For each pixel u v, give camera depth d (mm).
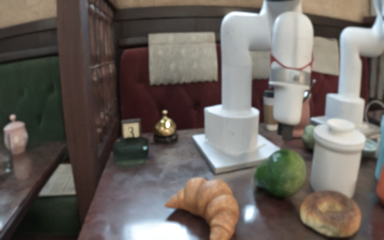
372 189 384
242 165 520
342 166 360
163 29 1218
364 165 476
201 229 348
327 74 1300
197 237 332
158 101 1156
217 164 516
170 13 1195
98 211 389
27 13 1077
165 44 1142
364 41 630
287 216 357
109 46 1023
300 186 371
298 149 599
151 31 1210
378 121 799
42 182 504
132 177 505
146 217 378
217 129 586
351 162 355
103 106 858
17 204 387
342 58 693
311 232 314
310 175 469
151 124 1158
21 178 483
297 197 402
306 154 567
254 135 568
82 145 579
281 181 373
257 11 1264
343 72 693
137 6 1179
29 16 1083
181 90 1165
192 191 371
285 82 364
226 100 575
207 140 643
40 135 1072
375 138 621
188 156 599
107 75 971
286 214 362
